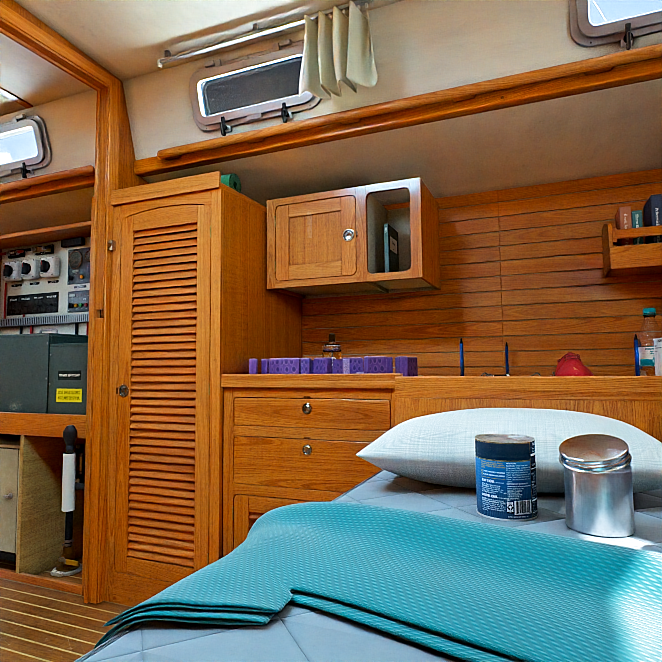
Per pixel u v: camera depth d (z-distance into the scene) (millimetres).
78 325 2466
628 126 1584
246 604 464
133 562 1771
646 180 1799
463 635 412
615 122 1570
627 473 679
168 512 1745
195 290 1751
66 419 1934
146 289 1944
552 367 1875
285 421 1601
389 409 1477
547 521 740
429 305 2063
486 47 1512
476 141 1704
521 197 1955
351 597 481
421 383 1334
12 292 2658
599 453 683
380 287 2017
